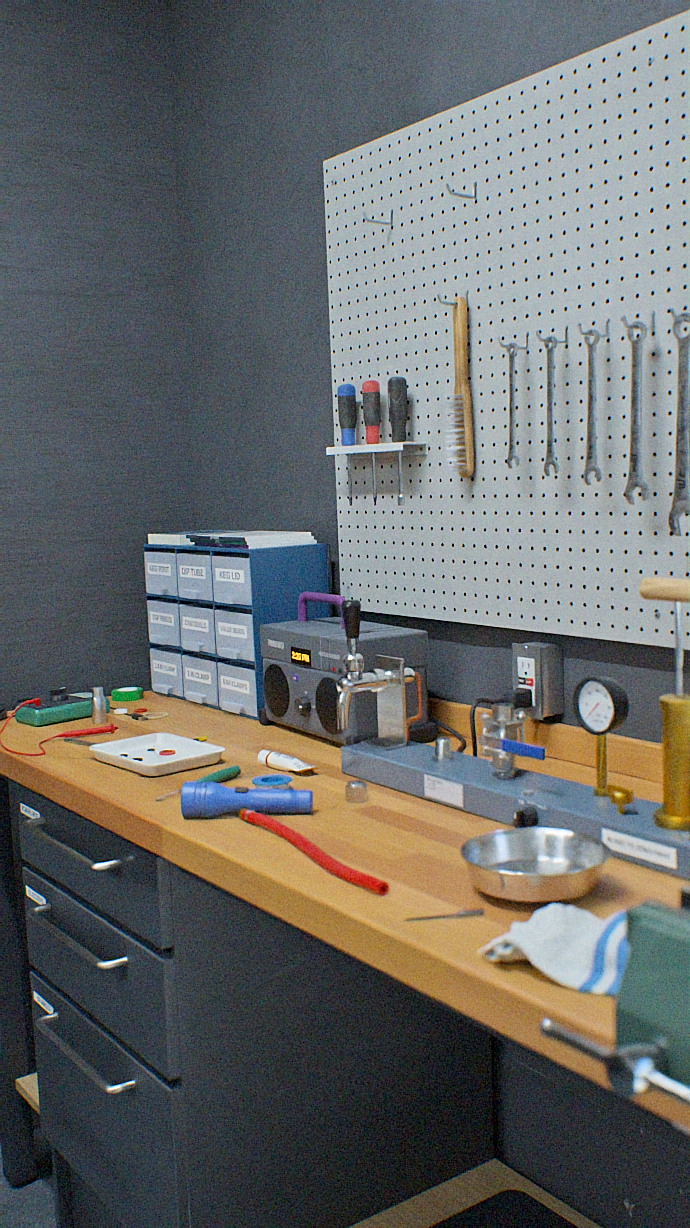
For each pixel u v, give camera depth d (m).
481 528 1.851
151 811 1.577
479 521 1.853
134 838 1.584
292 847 1.400
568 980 0.996
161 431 2.589
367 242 2.014
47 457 2.448
